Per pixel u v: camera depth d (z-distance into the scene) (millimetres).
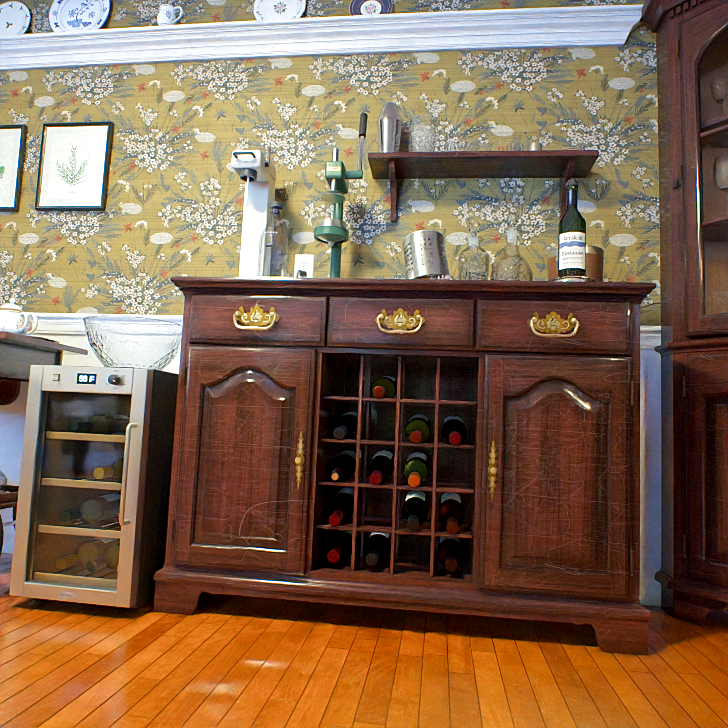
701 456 1689
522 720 1078
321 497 1675
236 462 1600
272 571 1559
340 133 2163
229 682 1183
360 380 1633
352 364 1912
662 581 1770
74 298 2229
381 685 1203
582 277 1579
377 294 1613
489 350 1550
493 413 1526
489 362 1542
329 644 1416
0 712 1012
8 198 2296
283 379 1606
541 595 1483
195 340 1654
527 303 1544
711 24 1777
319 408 1608
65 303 2232
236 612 1621
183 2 2306
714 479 1660
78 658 1259
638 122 2028
